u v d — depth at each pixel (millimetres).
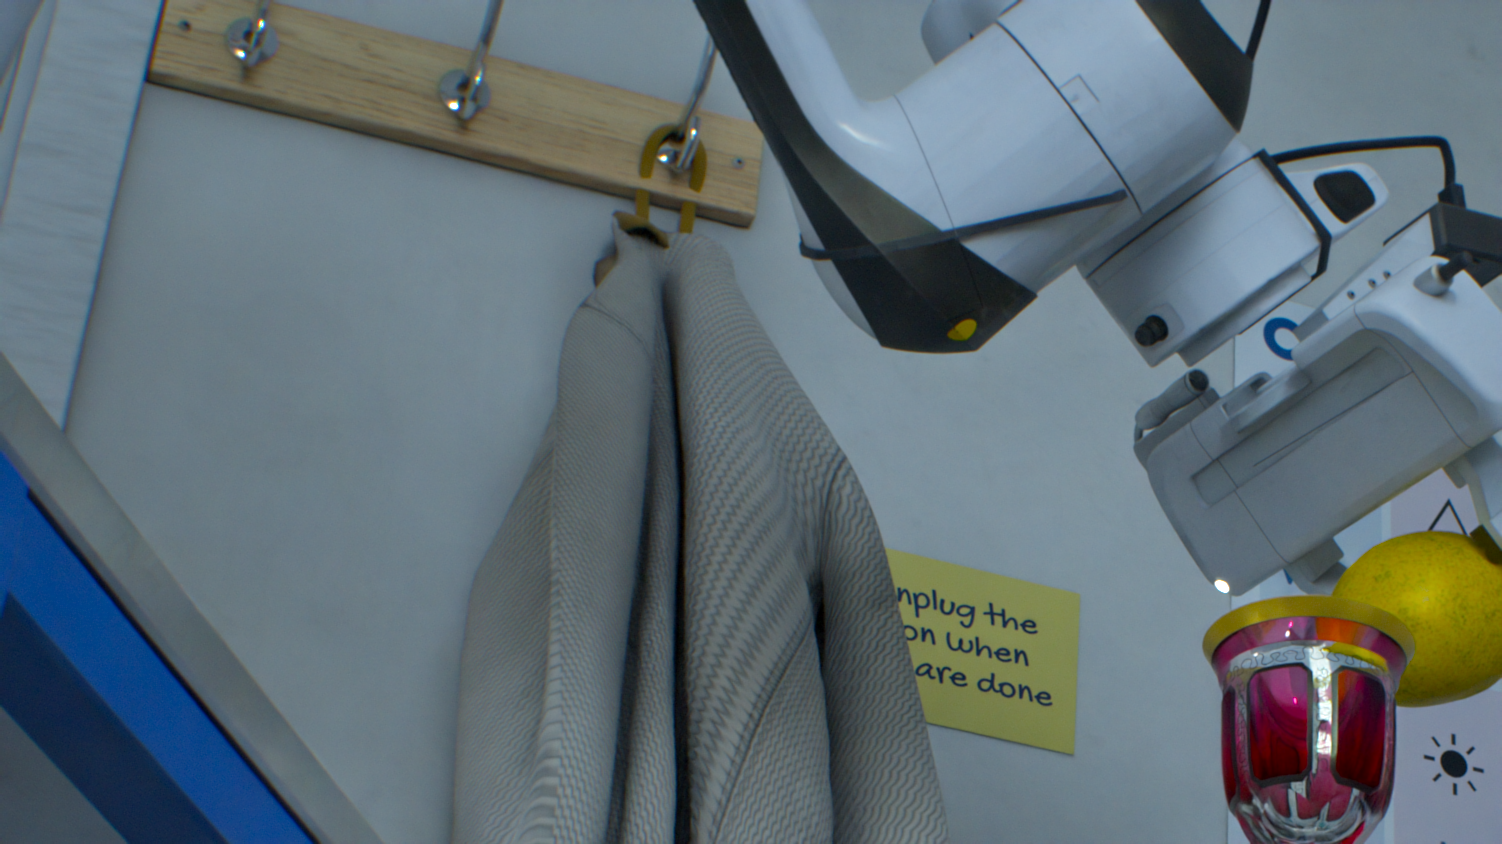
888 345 1292
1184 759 1953
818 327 1963
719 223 1962
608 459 1608
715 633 1553
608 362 1684
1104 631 1964
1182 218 1344
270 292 1814
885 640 1616
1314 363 1344
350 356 1820
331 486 1784
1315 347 1338
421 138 1883
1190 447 1426
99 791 636
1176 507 1451
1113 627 1968
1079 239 1277
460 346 1853
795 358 1947
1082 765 1922
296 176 1849
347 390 1811
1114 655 1961
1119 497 2007
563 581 1532
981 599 1935
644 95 1955
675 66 1993
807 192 1256
